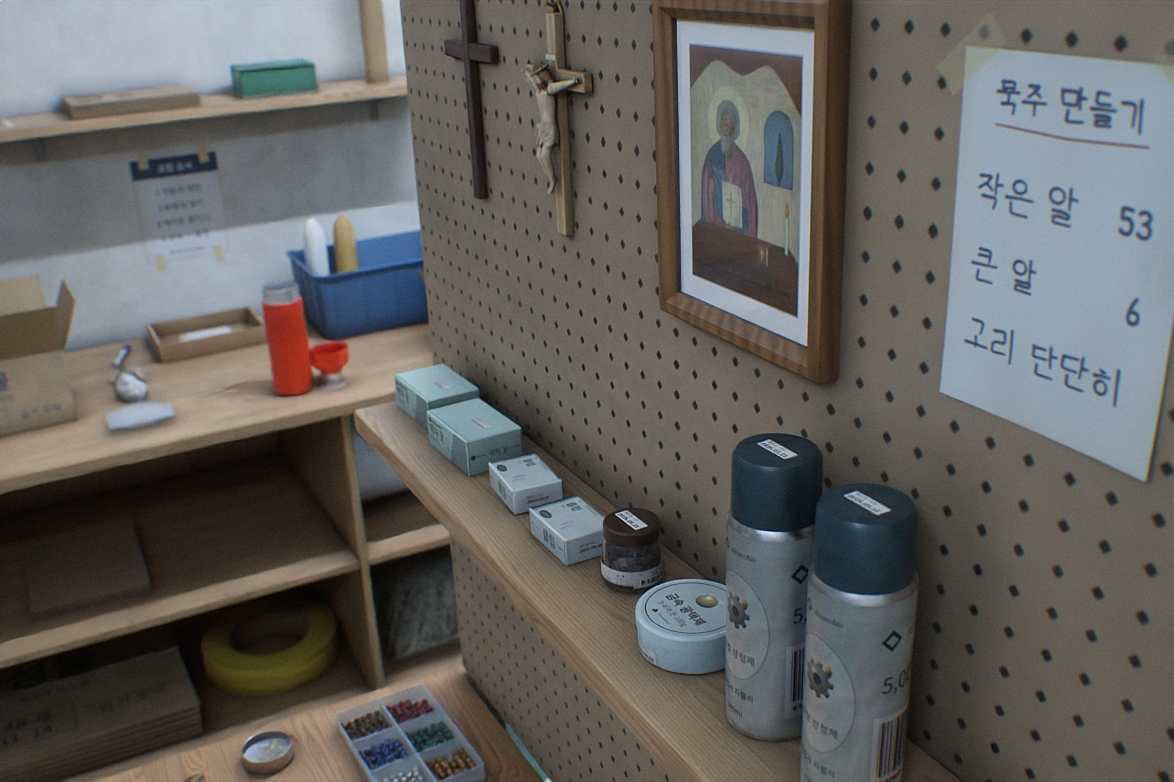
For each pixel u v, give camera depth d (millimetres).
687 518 899
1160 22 458
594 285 957
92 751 2525
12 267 2738
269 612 2991
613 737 1124
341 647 2947
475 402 1147
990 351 579
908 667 615
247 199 2956
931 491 641
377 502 2864
